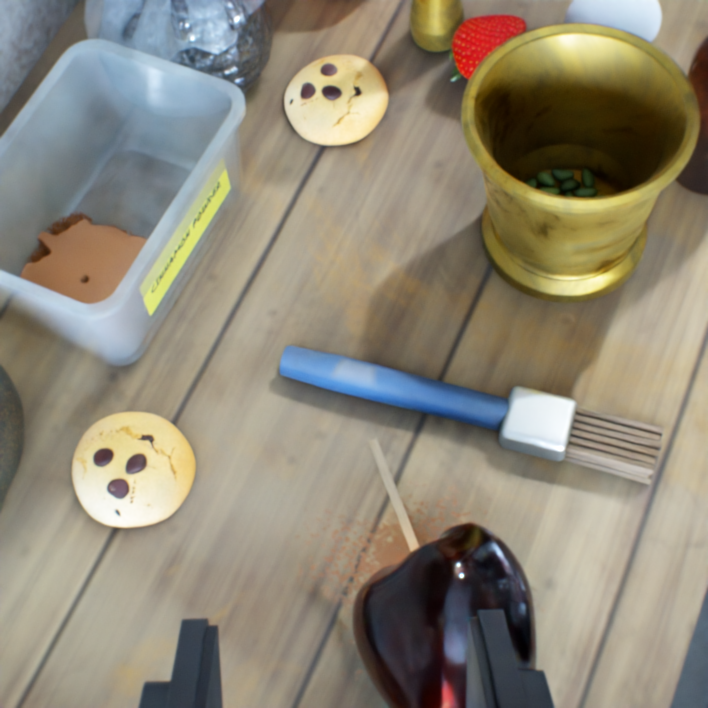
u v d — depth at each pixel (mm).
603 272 685
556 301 693
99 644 617
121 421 660
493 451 653
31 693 607
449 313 695
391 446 658
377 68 785
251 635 614
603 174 709
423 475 649
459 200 732
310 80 762
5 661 616
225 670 606
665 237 710
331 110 750
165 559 636
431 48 780
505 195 631
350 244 722
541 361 676
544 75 665
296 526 640
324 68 763
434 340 687
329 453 658
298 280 712
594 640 601
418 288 704
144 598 627
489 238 704
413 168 745
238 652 610
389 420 665
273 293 709
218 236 731
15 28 772
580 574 618
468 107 629
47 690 607
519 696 229
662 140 642
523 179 715
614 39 649
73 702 604
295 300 706
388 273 710
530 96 673
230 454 662
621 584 614
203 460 661
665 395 662
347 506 643
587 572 618
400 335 690
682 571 615
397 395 656
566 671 595
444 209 729
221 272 718
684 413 656
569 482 641
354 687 598
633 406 660
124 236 723
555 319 689
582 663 596
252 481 654
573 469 645
